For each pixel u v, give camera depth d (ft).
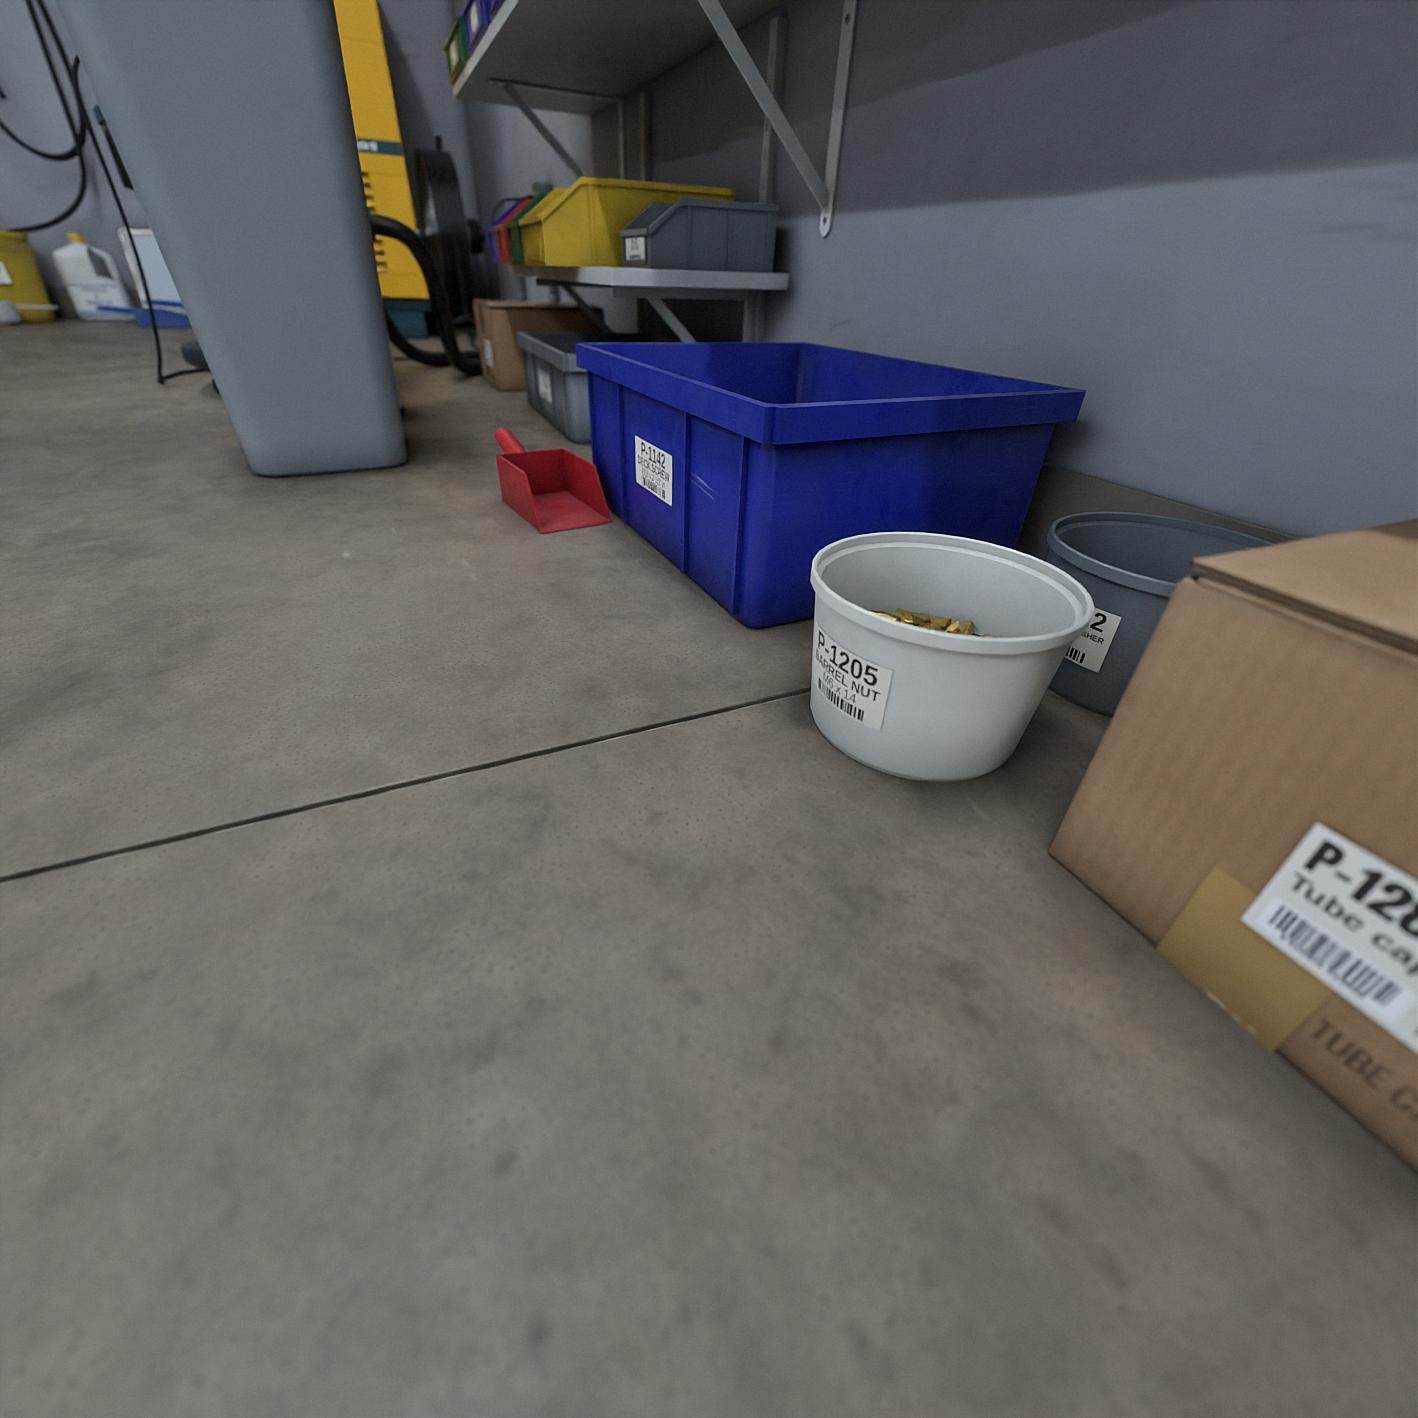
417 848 1.034
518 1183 0.662
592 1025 0.803
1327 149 1.329
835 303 2.785
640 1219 0.641
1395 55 1.223
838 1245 0.629
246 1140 0.686
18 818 1.059
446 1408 0.532
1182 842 0.858
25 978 0.829
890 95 2.297
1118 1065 0.785
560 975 0.858
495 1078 0.746
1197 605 0.785
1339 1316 0.601
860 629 1.102
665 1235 0.631
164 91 2.027
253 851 1.017
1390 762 0.649
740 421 1.458
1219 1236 0.647
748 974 0.869
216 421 3.586
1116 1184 0.681
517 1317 0.579
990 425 1.646
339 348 2.580
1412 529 0.913
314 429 2.686
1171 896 0.887
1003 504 1.881
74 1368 0.544
